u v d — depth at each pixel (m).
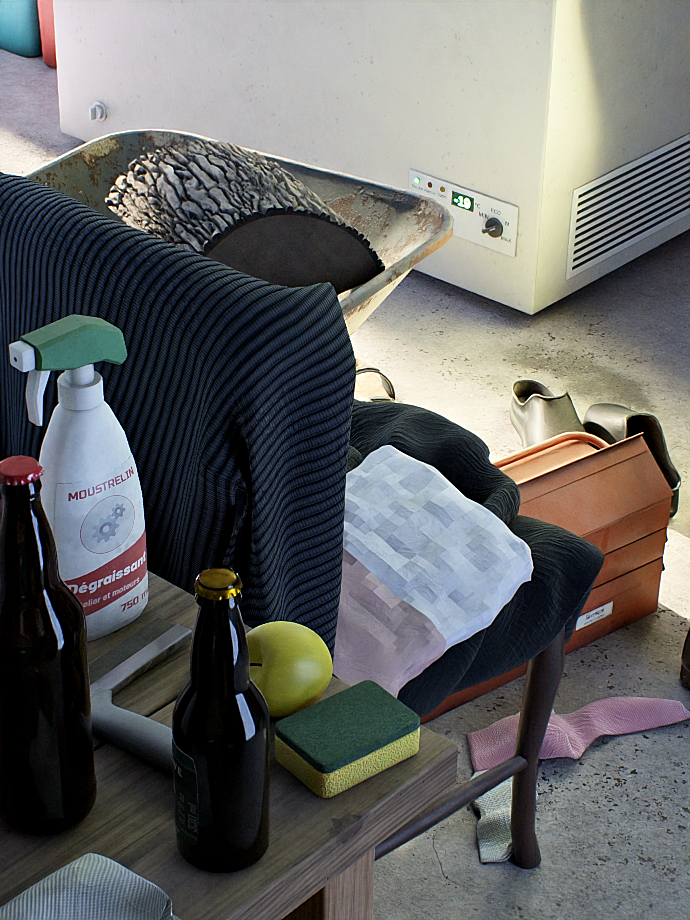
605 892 2.396
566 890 2.398
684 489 3.194
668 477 3.179
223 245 2.573
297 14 3.754
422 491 2.108
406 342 3.615
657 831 2.492
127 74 4.149
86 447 1.524
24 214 1.870
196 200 2.653
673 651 2.818
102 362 1.827
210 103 4.011
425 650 1.989
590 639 2.825
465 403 3.425
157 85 4.099
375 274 2.685
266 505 1.761
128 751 1.489
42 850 1.395
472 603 2.030
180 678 1.567
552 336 3.646
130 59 4.125
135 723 1.480
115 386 1.828
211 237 2.564
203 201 2.639
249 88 3.918
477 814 2.514
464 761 2.602
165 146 3.052
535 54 3.411
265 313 1.707
